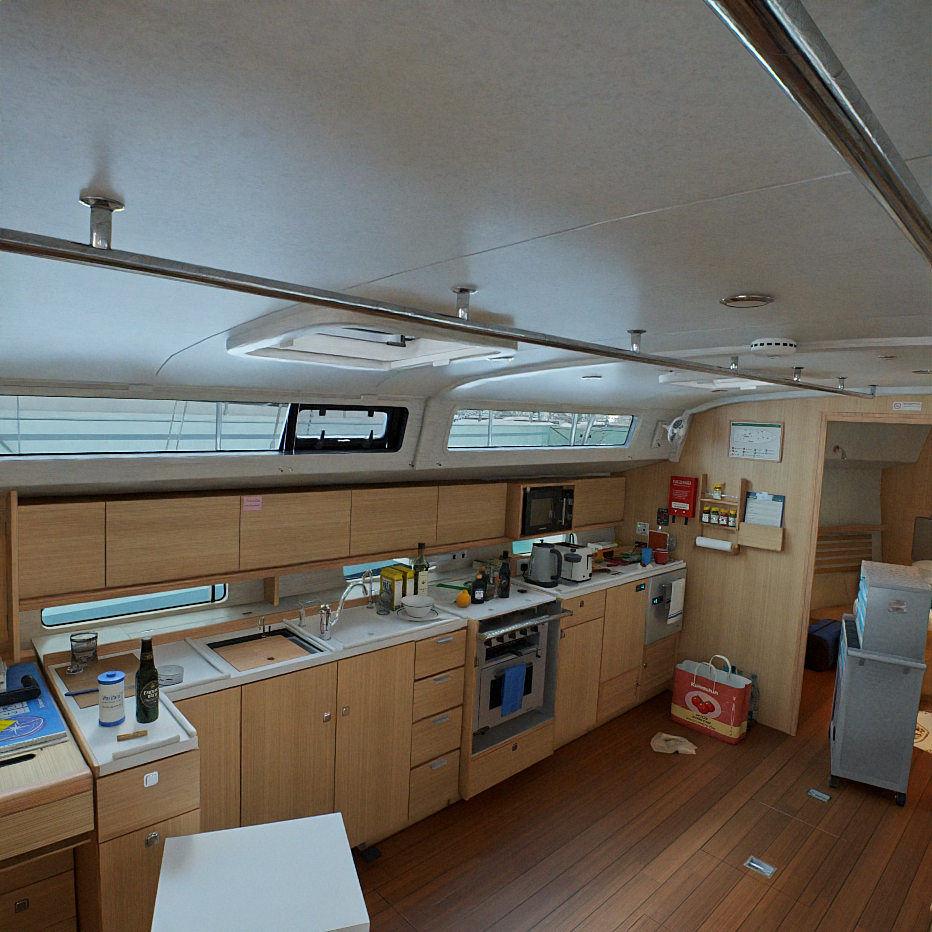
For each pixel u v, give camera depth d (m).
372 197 0.648
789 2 0.224
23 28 0.364
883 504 6.041
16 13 0.349
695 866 2.418
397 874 2.310
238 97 0.449
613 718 3.684
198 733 1.874
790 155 0.491
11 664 1.954
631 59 0.376
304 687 2.123
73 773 1.395
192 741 1.560
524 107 0.446
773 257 0.791
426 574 2.787
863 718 2.909
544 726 3.032
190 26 0.364
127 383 1.908
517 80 0.410
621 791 2.930
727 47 0.355
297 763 2.128
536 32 0.355
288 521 2.577
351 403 2.455
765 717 3.665
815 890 2.289
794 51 0.244
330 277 1.009
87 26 0.363
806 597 3.484
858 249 0.727
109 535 2.105
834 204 0.588
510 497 3.506
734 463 3.800
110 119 0.485
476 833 2.577
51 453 1.896
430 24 0.353
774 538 3.579
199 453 2.175
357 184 0.613
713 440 3.898
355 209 0.687
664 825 2.678
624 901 2.219
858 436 5.431
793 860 2.461
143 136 0.515
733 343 1.640
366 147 0.529
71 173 0.597
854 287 0.921
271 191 0.639
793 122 0.437
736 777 3.081
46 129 0.502
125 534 2.141
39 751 1.484
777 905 2.211
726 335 1.495
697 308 1.159
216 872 1.380
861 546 5.909
